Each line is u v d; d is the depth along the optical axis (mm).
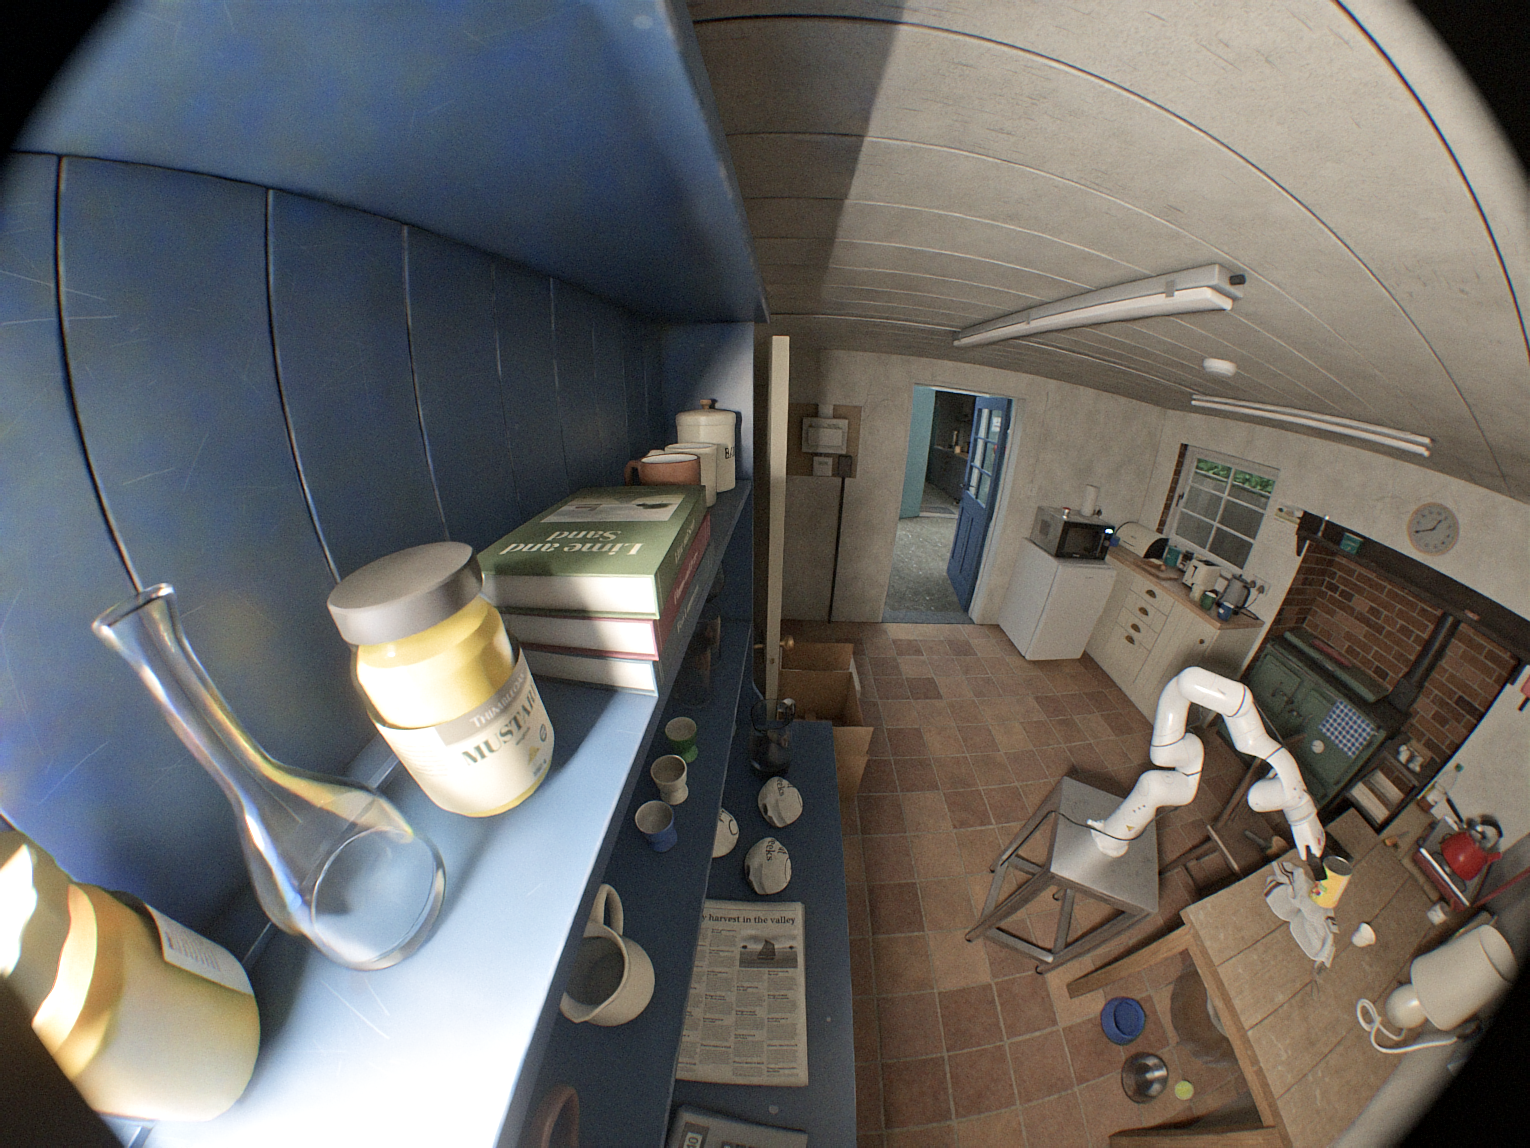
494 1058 56
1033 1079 509
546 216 192
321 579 140
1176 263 339
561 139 116
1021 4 84
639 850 418
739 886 661
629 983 220
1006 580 2913
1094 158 215
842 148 312
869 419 2484
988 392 2315
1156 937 786
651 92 95
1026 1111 422
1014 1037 658
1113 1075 415
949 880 1272
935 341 1616
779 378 838
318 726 131
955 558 3766
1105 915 955
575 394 406
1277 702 1180
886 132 272
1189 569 1784
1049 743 1883
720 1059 350
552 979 86
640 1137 132
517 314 281
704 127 124
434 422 215
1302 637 1144
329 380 130
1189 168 159
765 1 120
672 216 222
